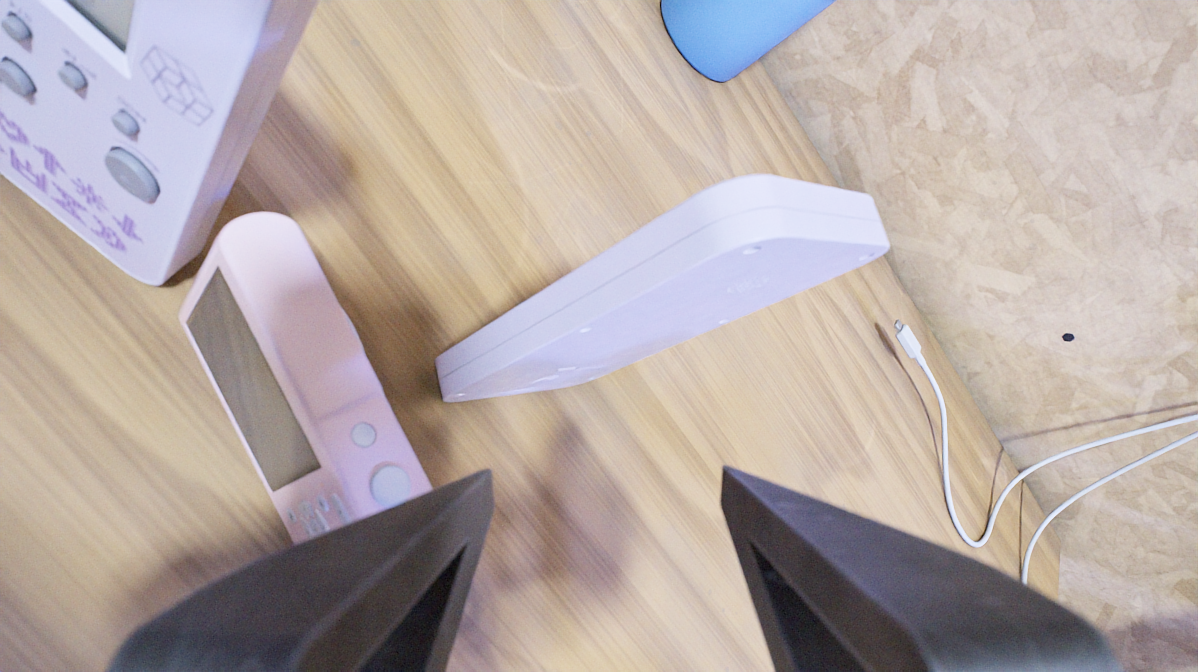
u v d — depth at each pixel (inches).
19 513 6.27
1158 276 17.79
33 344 6.74
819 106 20.01
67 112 5.59
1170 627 23.17
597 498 10.75
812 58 19.39
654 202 14.22
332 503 6.45
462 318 10.19
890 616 2.86
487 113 11.91
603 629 10.04
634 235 6.31
